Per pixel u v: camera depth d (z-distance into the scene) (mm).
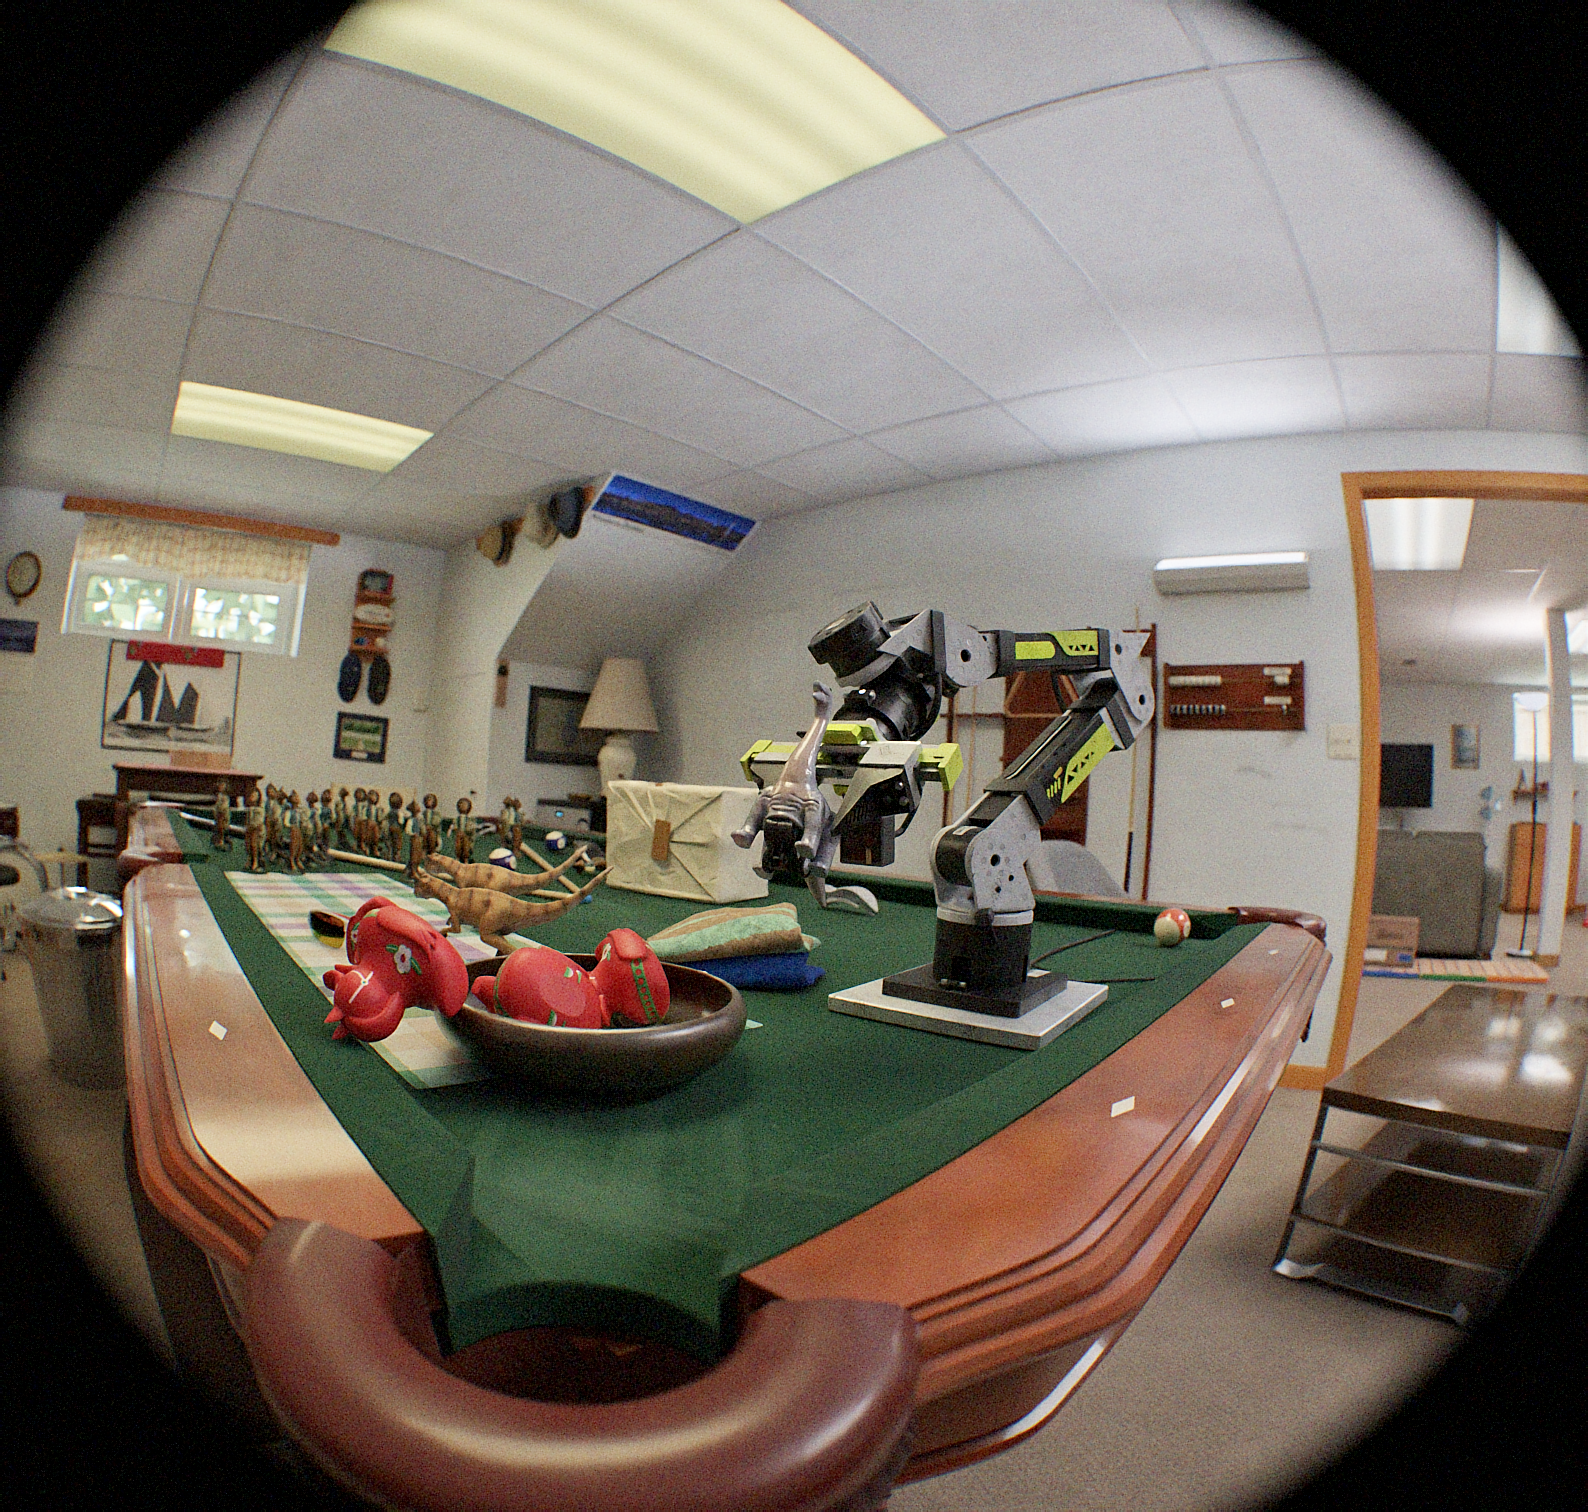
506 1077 466
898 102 1177
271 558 3831
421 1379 142
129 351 1664
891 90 1141
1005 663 740
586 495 3542
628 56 1029
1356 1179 1247
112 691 3067
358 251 1564
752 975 810
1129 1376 956
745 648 4167
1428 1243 899
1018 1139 360
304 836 1314
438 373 2377
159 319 1557
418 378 2393
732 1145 434
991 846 735
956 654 717
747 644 4160
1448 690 6263
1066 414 2600
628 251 1767
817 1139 450
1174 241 1489
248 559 3705
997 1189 306
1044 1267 243
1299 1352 886
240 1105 283
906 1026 699
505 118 1170
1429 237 1068
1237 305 1688
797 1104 507
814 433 2993
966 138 1268
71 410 1881
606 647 4420
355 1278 181
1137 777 2789
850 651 685
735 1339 235
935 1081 559
